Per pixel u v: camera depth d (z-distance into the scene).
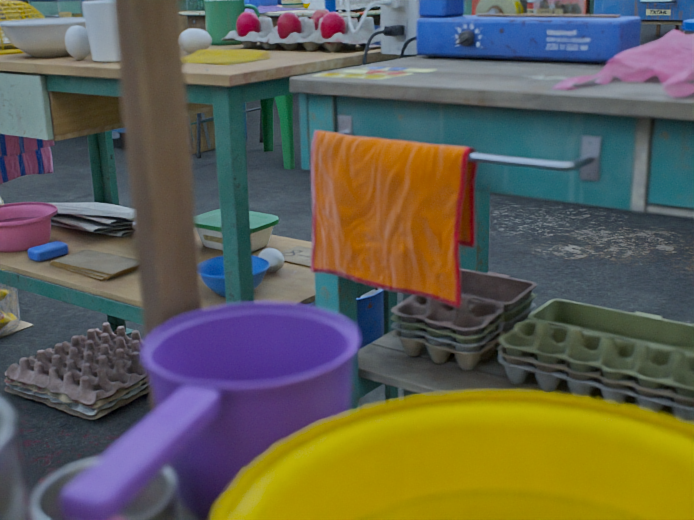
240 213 1.415
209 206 3.630
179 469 0.581
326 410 0.563
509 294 1.514
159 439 0.475
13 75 1.627
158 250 0.621
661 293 2.548
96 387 1.939
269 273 1.728
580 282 2.654
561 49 1.315
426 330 1.419
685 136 0.989
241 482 0.449
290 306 0.654
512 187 1.127
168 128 0.610
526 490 0.523
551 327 1.360
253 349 0.660
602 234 3.108
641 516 0.494
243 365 0.661
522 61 1.372
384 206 1.162
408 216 1.143
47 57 1.670
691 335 1.351
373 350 1.470
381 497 0.509
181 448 0.488
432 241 1.138
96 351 2.103
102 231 1.970
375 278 1.208
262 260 1.648
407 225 1.147
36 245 1.923
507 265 2.821
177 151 0.620
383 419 0.519
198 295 0.658
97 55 1.542
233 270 1.440
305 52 1.620
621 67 1.149
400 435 0.515
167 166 0.615
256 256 1.662
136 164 0.608
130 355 2.082
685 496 0.476
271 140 4.666
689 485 0.475
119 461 0.454
